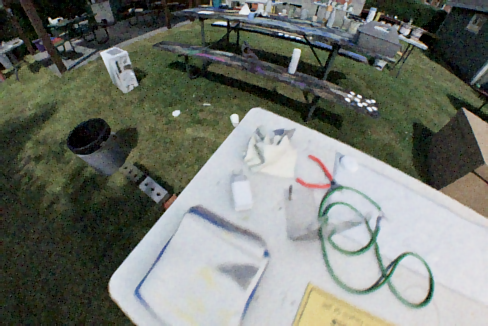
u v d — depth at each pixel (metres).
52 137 1.448
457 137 0.951
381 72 2.491
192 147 1.367
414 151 1.280
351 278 0.235
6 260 0.718
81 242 0.877
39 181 1.143
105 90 2.002
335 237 0.286
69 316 0.607
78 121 1.609
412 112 1.717
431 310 0.169
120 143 1.420
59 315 0.592
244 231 0.304
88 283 0.733
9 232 0.841
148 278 0.221
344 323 0.190
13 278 0.645
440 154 1.099
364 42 1.030
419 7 4.513
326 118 1.578
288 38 2.066
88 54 3.141
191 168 1.230
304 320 0.201
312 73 2.274
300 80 1.255
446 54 3.917
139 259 0.268
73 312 0.611
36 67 2.937
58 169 1.198
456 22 3.458
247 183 0.341
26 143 1.390
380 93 1.980
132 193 1.116
